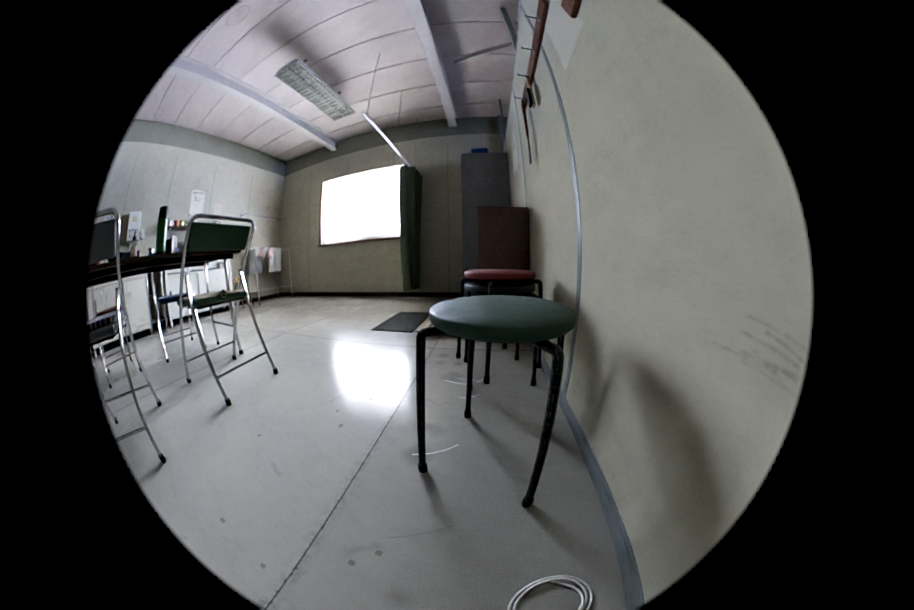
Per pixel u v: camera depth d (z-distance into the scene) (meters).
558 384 0.310
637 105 0.206
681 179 0.176
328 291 3.800
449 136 3.074
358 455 0.515
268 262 3.322
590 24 0.157
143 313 0.742
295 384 0.855
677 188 0.192
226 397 0.561
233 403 0.585
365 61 1.482
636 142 0.258
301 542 0.188
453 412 0.756
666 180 0.212
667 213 0.231
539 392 0.849
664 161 0.202
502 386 0.925
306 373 0.976
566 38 0.293
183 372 0.621
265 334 1.516
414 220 2.907
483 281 1.015
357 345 1.424
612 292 0.444
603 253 0.481
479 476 0.460
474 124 2.979
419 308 2.652
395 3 0.667
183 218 1.488
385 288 3.617
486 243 1.448
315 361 1.128
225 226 0.645
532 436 0.596
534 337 0.324
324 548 0.196
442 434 0.637
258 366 0.957
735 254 0.102
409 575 0.177
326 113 2.054
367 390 0.887
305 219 3.665
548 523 0.283
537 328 0.324
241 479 0.278
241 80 0.876
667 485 0.137
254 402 0.643
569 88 0.442
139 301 0.677
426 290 3.520
